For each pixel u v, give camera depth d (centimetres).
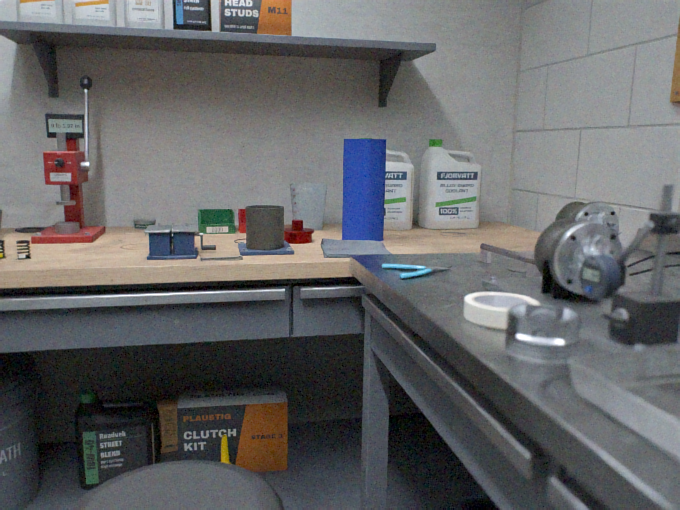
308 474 176.3
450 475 176.9
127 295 128.8
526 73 201.7
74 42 168.8
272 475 175.5
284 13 167.8
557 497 54.7
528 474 59.9
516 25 203.5
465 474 177.6
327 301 141.2
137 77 181.5
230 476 98.3
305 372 210.7
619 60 156.2
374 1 192.1
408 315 93.8
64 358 192.4
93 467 165.2
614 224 123.9
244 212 188.3
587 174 170.6
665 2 140.1
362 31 193.1
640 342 70.3
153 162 187.0
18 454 154.5
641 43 148.1
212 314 136.0
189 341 136.1
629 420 51.4
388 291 104.2
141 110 183.5
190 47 174.6
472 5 199.0
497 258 131.5
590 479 49.2
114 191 186.2
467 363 72.5
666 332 70.8
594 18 165.8
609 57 160.0
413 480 174.0
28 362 160.6
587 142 170.2
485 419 68.9
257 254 141.7
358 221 162.2
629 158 153.4
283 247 147.6
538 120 195.1
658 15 142.3
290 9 168.0
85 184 184.0
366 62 195.2
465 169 189.1
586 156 170.8
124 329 132.5
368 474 135.1
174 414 184.8
